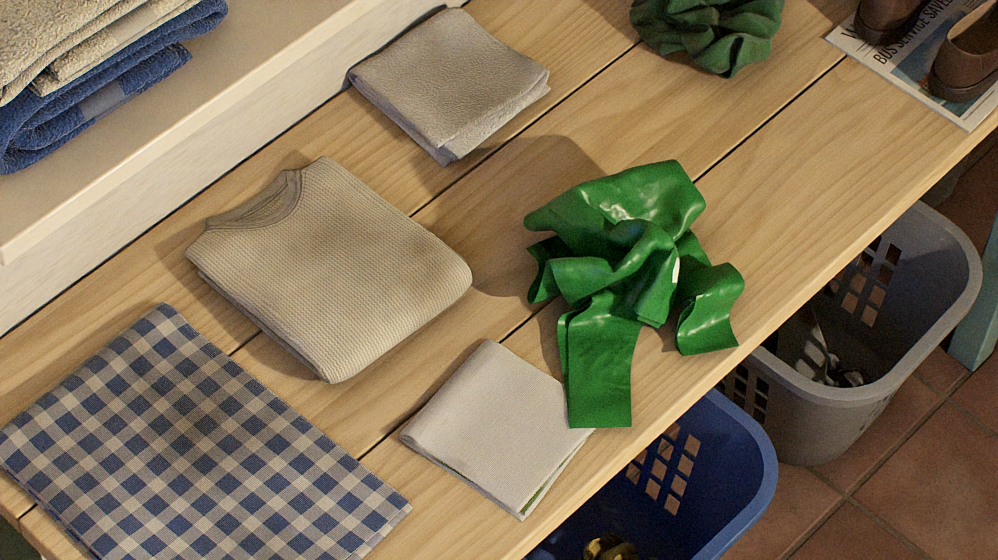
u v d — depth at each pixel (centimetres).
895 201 212.4
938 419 293.6
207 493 187.3
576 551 277.8
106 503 186.1
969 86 219.0
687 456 269.5
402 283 198.3
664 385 197.4
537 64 217.1
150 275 202.4
